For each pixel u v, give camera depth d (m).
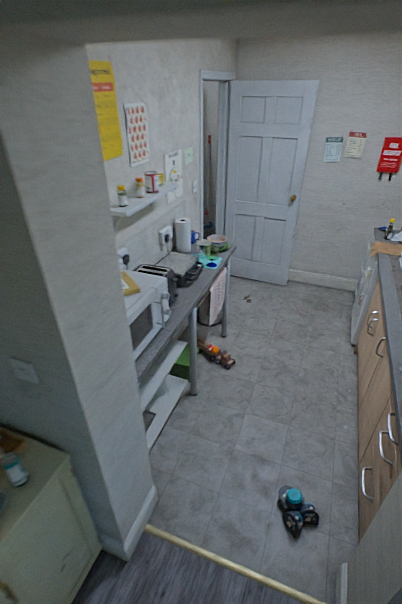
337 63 2.837
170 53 2.006
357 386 2.617
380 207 3.284
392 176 3.115
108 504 1.407
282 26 0.531
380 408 1.718
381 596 1.062
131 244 2.004
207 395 2.544
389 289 2.074
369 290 2.673
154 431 2.097
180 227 2.428
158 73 1.927
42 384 1.074
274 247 3.733
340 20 0.481
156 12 0.441
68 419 1.135
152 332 1.644
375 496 1.500
